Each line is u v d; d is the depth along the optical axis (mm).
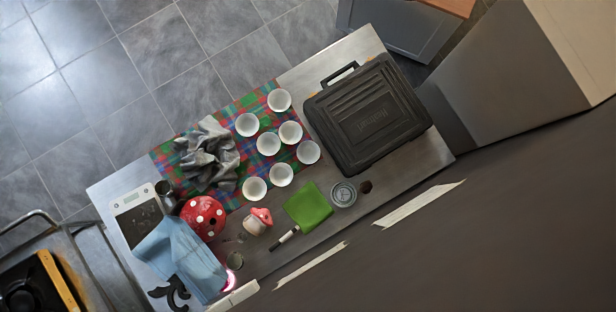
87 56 2862
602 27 1222
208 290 1889
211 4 2888
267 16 2882
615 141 747
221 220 1879
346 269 1063
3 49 2865
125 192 2001
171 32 2874
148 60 2860
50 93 2844
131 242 1951
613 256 381
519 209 697
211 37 2872
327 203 1981
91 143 2821
